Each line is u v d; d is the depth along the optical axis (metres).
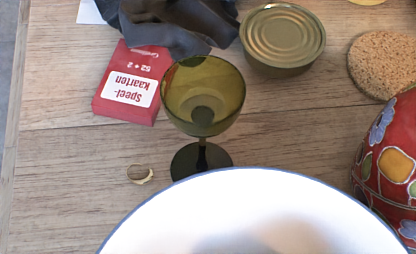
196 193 0.415
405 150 0.406
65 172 0.514
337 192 0.401
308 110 0.558
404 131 0.408
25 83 0.567
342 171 0.523
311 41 0.571
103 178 0.512
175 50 0.570
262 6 0.593
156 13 0.619
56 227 0.485
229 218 0.443
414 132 0.402
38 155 0.523
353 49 0.595
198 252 0.444
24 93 0.560
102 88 0.544
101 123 0.544
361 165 0.470
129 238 0.395
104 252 0.375
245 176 0.413
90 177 0.512
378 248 0.399
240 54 0.595
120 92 0.542
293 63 0.556
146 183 0.506
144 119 0.533
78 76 0.573
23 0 0.667
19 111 0.582
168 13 0.618
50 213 0.492
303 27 0.582
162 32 0.564
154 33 0.559
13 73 0.609
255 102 0.562
